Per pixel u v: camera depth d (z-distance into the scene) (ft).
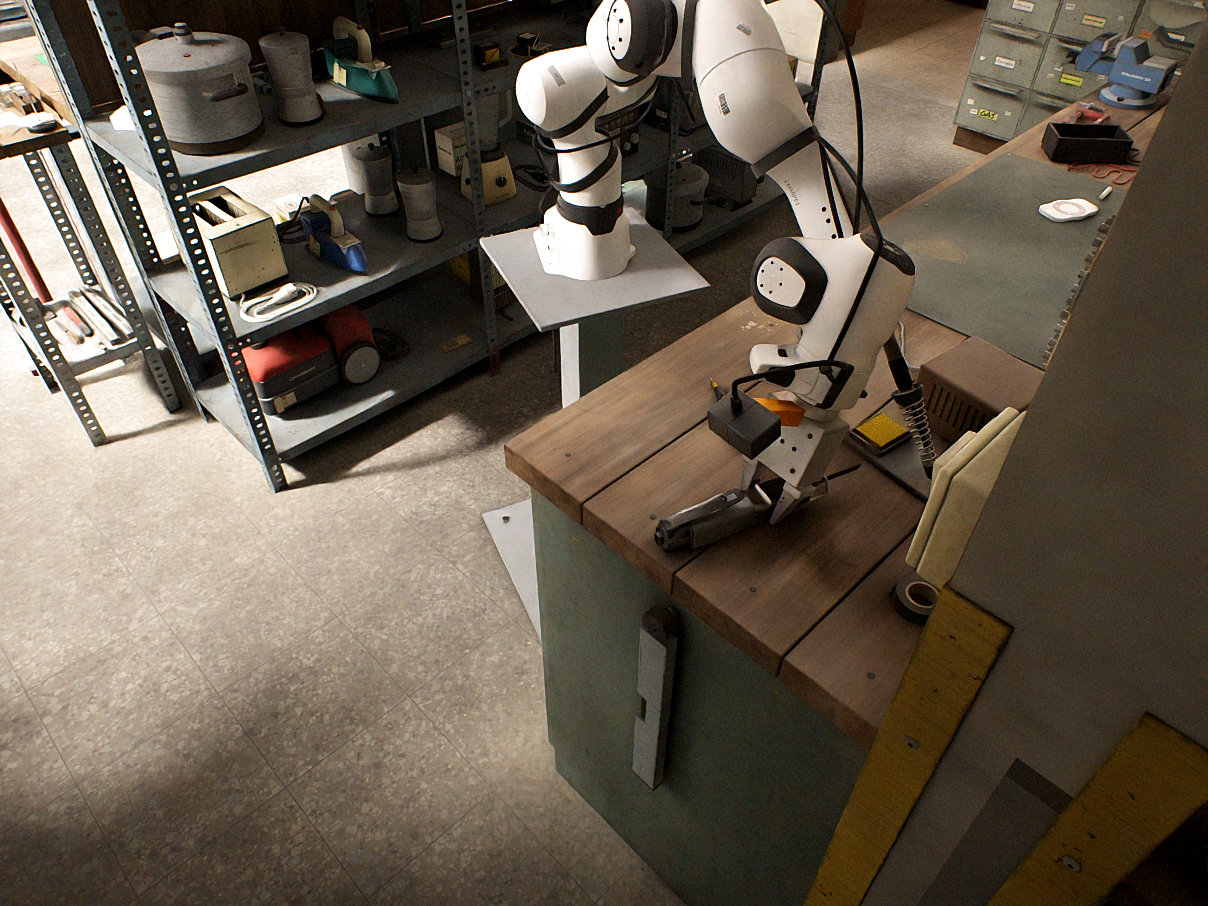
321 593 6.940
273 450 7.498
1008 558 1.498
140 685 6.318
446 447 8.230
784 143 3.325
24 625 6.705
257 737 6.017
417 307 9.290
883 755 2.032
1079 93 11.720
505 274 5.284
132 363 9.174
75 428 8.402
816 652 3.071
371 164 7.783
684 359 4.350
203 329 6.840
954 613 1.644
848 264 2.980
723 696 3.641
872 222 3.003
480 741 6.000
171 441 8.272
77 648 6.551
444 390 8.870
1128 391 1.208
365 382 8.281
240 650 6.541
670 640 3.583
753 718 3.544
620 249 5.252
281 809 5.645
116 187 6.936
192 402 8.703
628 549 3.495
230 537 7.376
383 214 8.130
